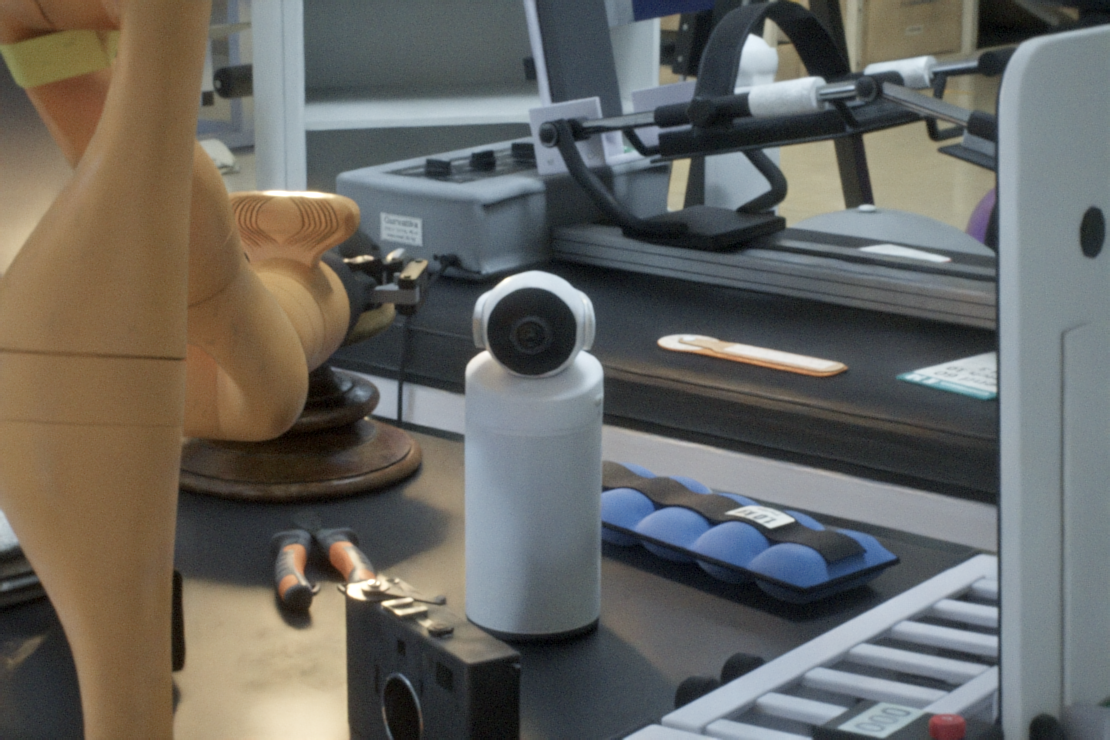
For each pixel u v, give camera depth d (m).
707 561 1.680
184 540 1.773
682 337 2.388
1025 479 1.058
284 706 1.463
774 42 7.861
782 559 1.639
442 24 3.712
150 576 1.082
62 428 1.058
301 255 1.476
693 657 1.553
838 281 2.470
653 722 1.205
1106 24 3.314
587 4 2.685
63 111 1.160
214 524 1.810
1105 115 1.088
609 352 2.359
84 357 1.059
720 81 2.449
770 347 2.370
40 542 1.067
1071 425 1.081
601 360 2.354
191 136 1.102
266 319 1.303
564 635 1.575
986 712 1.398
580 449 1.550
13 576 1.633
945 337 2.417
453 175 2.686
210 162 1.230
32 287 1.065
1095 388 1.106
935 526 2.146
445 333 2.466
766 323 2.470
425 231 2.630
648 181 2.826
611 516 1.755
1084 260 1.085
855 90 2.305
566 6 2.655
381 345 2.517
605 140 2.570
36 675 1.512
